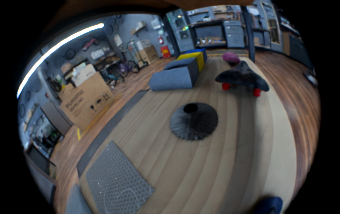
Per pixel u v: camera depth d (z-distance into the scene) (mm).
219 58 601
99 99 1290
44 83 718
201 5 314
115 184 167
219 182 118
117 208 113
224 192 100
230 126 192
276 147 96
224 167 135
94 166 228
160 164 187
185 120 224
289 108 252
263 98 197
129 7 271
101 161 239
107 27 2920
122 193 146
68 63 2053
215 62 547
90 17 145
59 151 1047
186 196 119
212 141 185
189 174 151
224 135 183
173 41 720
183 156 185
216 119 223
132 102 1047
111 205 118
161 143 230
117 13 253
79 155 663
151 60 3243
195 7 352
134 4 270
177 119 248
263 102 188
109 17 2423
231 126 191
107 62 4193
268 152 103
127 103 1086
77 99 950
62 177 425
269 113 156
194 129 210
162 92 441
